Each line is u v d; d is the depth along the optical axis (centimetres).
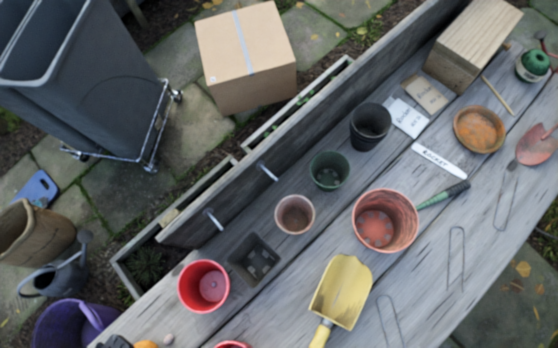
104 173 176.7
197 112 183.4
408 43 74.5
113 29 117.8
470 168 73.6
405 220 65.4
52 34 114.1
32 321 152.7
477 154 74.5
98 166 178.7
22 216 148.3
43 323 126.1
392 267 68.5
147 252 136.5
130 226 164.7
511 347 126.8
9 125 195.9
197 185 138.9
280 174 76.7
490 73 81.5
